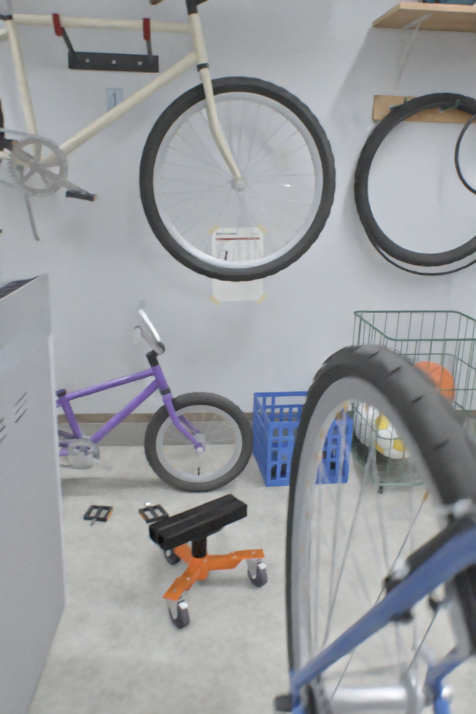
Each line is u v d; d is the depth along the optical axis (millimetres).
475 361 2790
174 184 2440
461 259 2564
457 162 2381
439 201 2561
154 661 1560
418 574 362
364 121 2439
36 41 2248
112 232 2472
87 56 2274
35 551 1258
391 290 2654
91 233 2465
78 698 1446
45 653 1350
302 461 848
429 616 1746
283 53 2339
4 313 1045
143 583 1847
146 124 2366
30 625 1237
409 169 2511
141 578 1869
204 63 1968
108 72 2301
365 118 2436
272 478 2472
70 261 2490
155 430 2255
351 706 600
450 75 2419
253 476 2500
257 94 2015
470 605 365
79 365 2620
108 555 1973
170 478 2326
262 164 2450
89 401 2671
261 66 2345
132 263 2516
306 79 2373
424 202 2556
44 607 1333
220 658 1576
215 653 1591
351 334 2696
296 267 2585
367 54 2368
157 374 2187
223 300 2596
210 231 2507
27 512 1200
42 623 1321
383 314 2683
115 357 2625
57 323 2558
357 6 2316
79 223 2450
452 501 382
